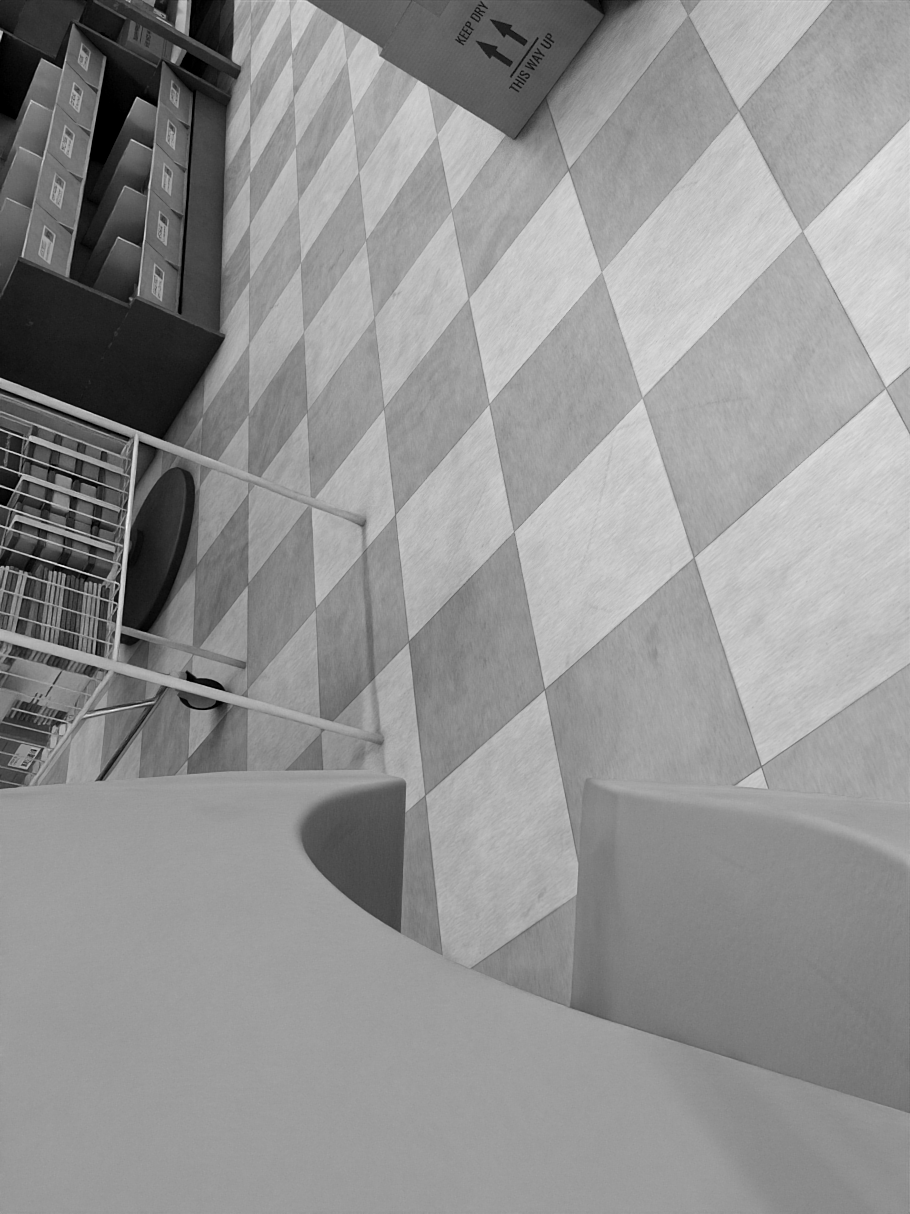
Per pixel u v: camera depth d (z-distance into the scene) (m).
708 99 1.698
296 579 2.466
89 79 4.074
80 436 3.683
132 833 0.057
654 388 1.597
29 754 1.898
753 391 1.424
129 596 3.347
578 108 2.031
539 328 1.915
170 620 3.118
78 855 0.052
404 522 2.118
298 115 3.554
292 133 3.550
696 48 1.767
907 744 1.093
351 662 2.129
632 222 1.772
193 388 3.630
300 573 2.458
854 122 1.416
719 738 1.298
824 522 1.263
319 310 2.856
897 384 1.235
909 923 0.057
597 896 0.100
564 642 1.597
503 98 2.146
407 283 2.441
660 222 1.708
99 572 1.868
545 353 1.874
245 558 2.770
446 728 1.786
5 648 1.701
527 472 1.811
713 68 1.712
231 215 3.884
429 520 2.038
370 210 2.764
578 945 0.113
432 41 2.052
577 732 1.514
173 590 3.176
